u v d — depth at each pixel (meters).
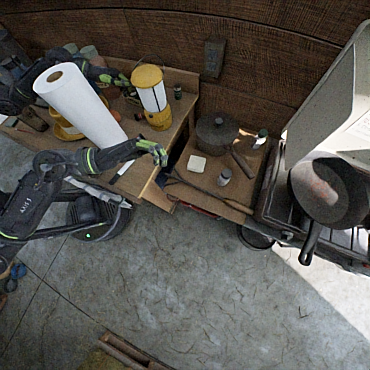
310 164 0.441
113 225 1.041
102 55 0.637
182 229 1.248
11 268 1.146
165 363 0.905
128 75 0.671
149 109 0.456
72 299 1.073
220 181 0.502
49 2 0.460
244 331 0.960
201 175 0.546
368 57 0.248
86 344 0.954
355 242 0.398
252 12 0.321
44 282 1.121
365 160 0.432
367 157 0.421
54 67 0.297
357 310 0.939
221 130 0.491
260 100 0.542
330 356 0.847
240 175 0.539
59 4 0.458
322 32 0.293
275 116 0.576
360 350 0.838
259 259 1.134
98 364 0.737
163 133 0.551
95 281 1.121
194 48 0.466
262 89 0.499
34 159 0.230
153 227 1.264
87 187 0.569
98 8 0.446
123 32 0.499
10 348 0.930
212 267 1.131
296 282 1.056
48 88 0.268
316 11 0.265
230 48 0.422
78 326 1.001
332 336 0.895
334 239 0.406
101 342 0.871
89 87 0.328
